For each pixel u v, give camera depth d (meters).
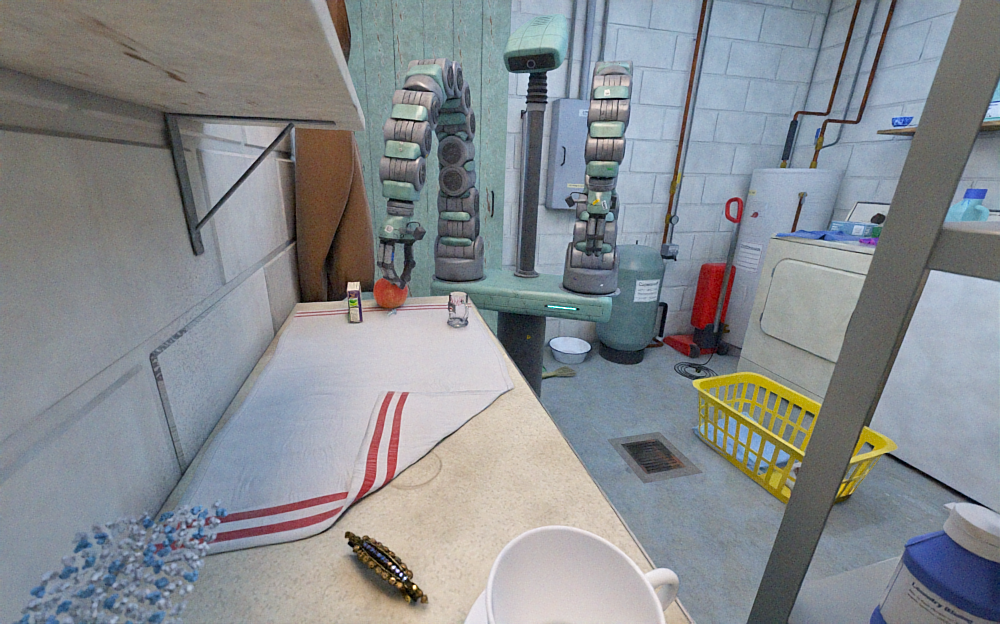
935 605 0.286
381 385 0.614
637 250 2.427
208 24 0.165
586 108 2.291
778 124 2.752
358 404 0.563
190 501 0.392
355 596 0.309
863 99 2.385
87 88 0.307
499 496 0.408
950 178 0.225
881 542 1.371
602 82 0.917
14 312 0.249
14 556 0.240
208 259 0.522
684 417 2.065
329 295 1.103
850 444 0.283
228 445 0.472
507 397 0.591
